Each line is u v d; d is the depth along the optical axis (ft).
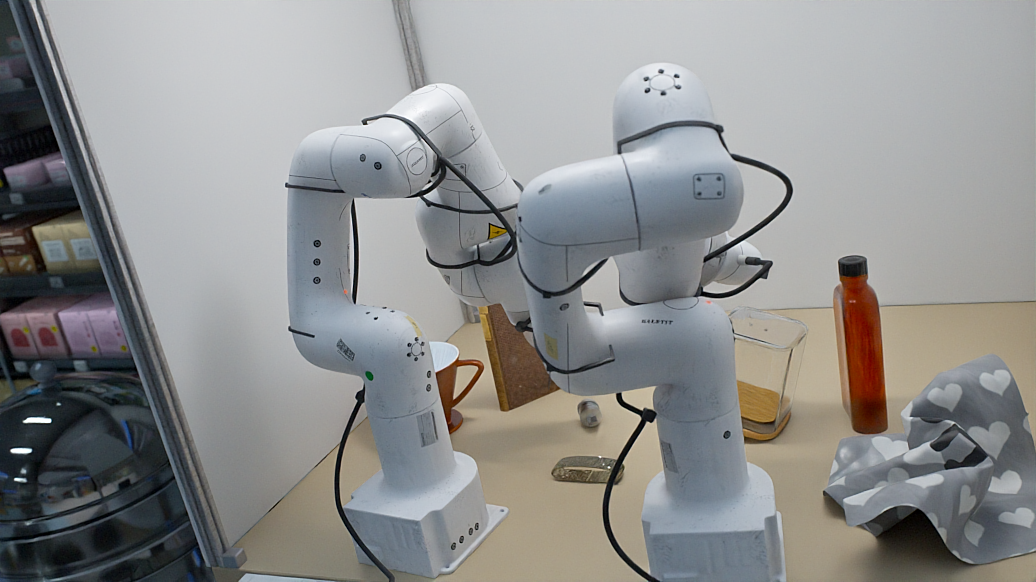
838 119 4.771
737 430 3.121
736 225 5.151
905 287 4.965
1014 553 3.060
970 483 3.057
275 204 4.299
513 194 3.747
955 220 4.759
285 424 4.299
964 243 4.785
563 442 4.278
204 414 3.841
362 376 3.476
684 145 2.510
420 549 3.470
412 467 3.540
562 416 4.514
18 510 6.259
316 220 3.623
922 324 4.751
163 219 3.684
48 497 6.253
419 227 3.842
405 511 3.488
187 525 6.653
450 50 5.340
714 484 3.127
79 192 3.335
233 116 4.070
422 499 3.546
